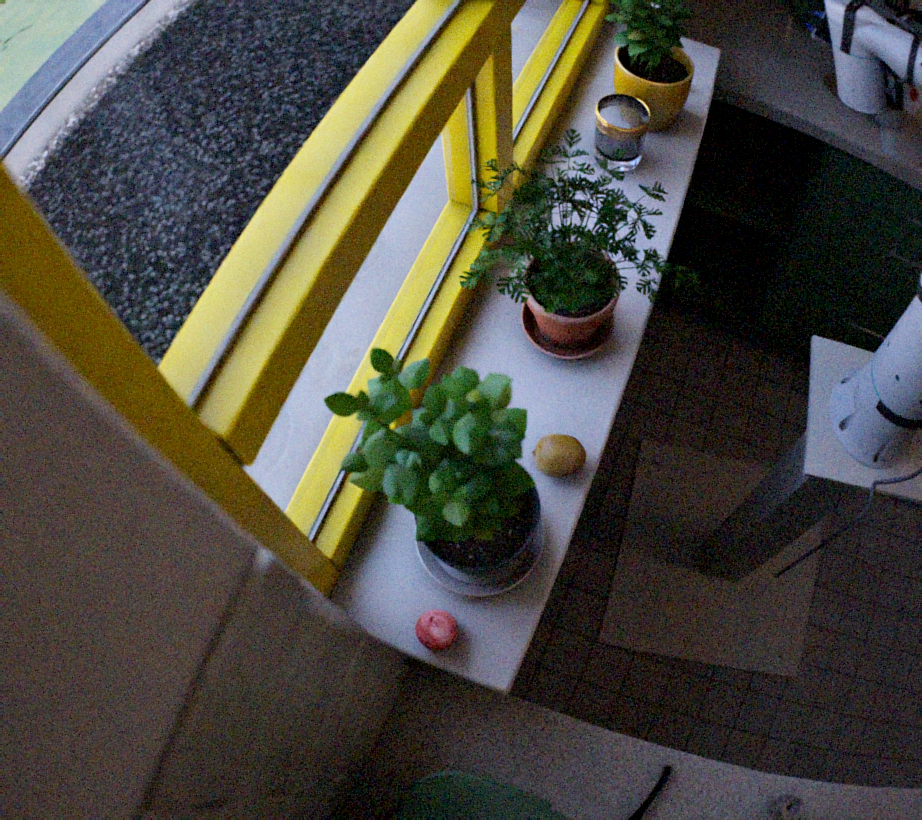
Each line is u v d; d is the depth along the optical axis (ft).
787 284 5.358
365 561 2.620
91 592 0.691
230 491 1.590
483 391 1.696
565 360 2.908
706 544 5.700
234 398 1.509
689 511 5.832
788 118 3.908
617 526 5.872
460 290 2.869
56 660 0.648
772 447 6.045
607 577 5.700
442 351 2.900
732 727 5.064
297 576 1.208
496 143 2.639
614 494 5.990
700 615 5.456
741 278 6.274
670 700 5.223
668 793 2.416
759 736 4.994
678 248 6.003
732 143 5.438
